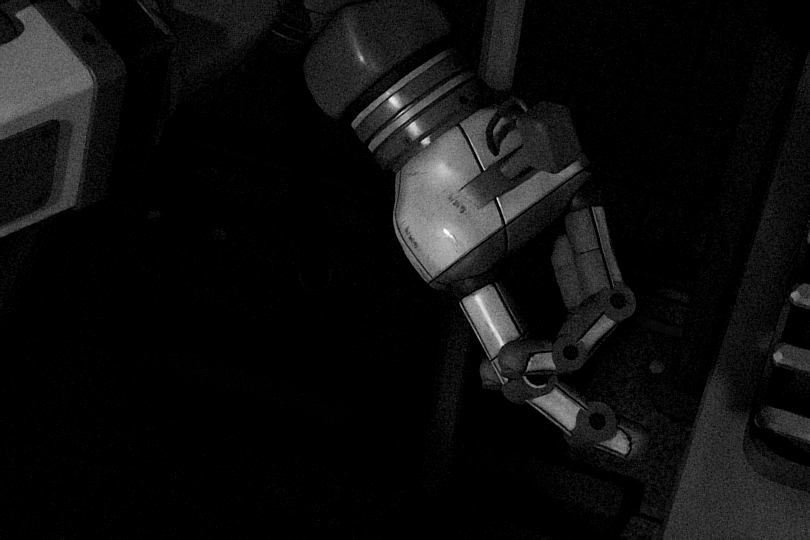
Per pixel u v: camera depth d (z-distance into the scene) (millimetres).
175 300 1860
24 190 833
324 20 915
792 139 1118
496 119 886
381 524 1746
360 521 1746
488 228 897
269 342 1951
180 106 1795
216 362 1875
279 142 2045
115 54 815
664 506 1872
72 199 864
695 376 1881
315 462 1893
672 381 1920
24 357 1942
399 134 905
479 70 1325
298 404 1854
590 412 905
